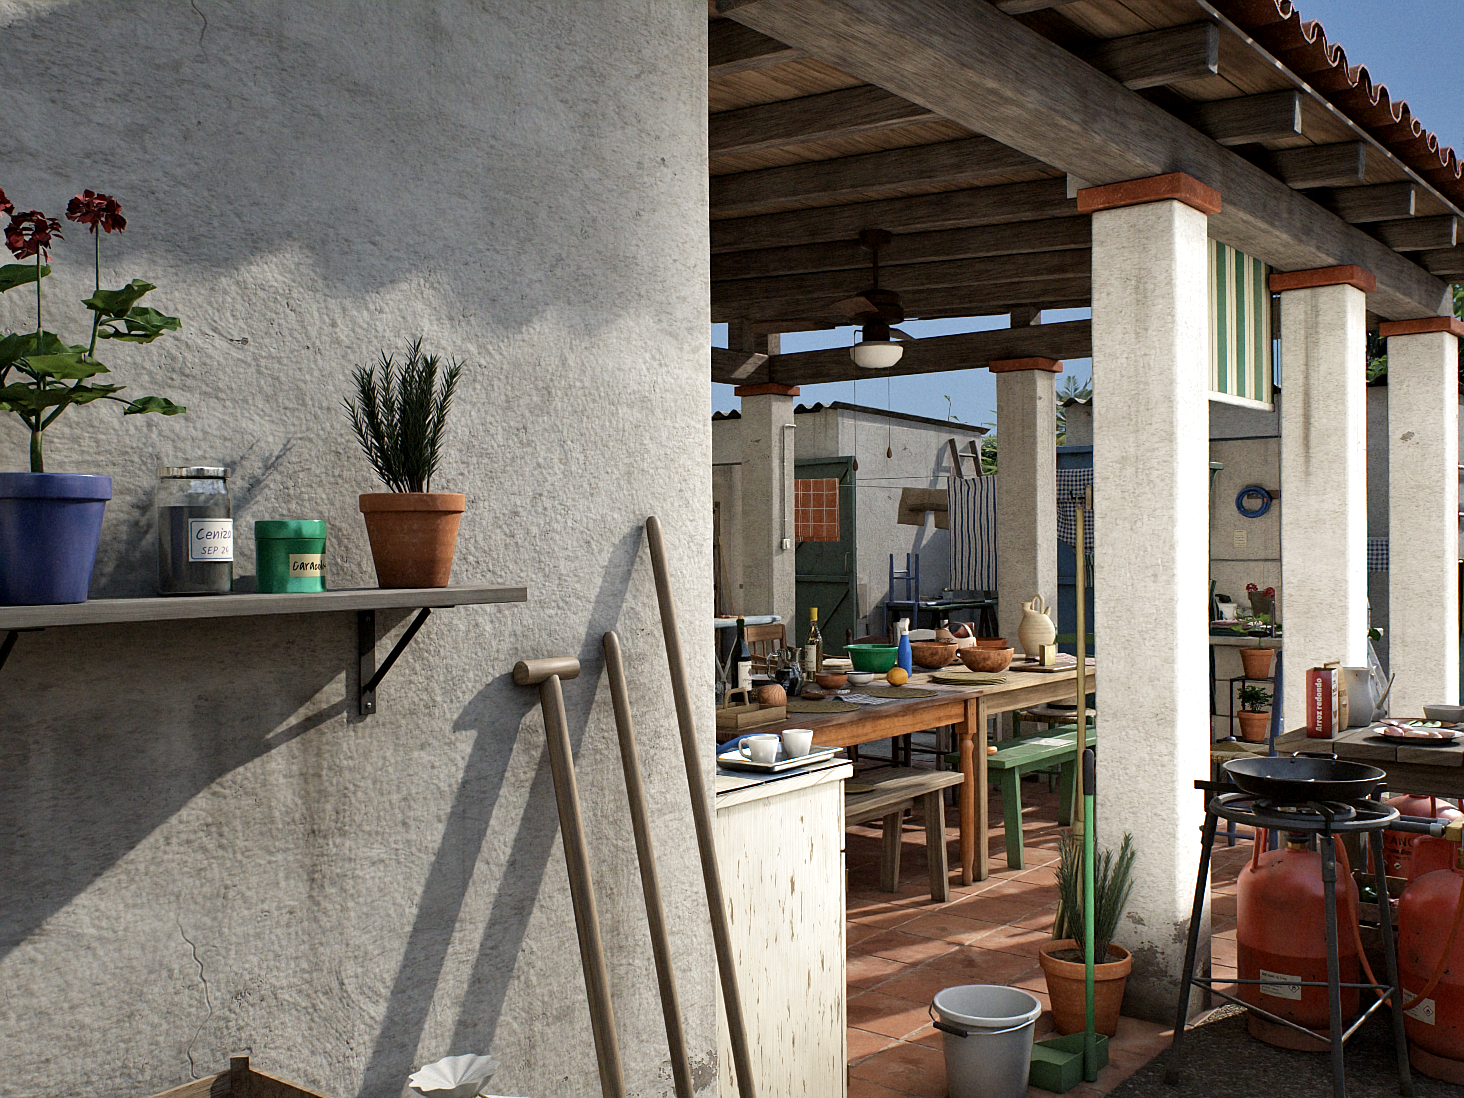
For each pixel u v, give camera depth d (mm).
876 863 5650
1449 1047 3315
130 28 1683
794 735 2900
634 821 2263
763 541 8637
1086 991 3371
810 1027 2831
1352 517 5025
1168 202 3717
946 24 2808
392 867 1984
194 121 1747
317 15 1889
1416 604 6278
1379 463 8904
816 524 9795
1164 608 3738
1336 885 3540
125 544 1677
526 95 2189
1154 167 3658
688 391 2494
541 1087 2210
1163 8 3288
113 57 1667
